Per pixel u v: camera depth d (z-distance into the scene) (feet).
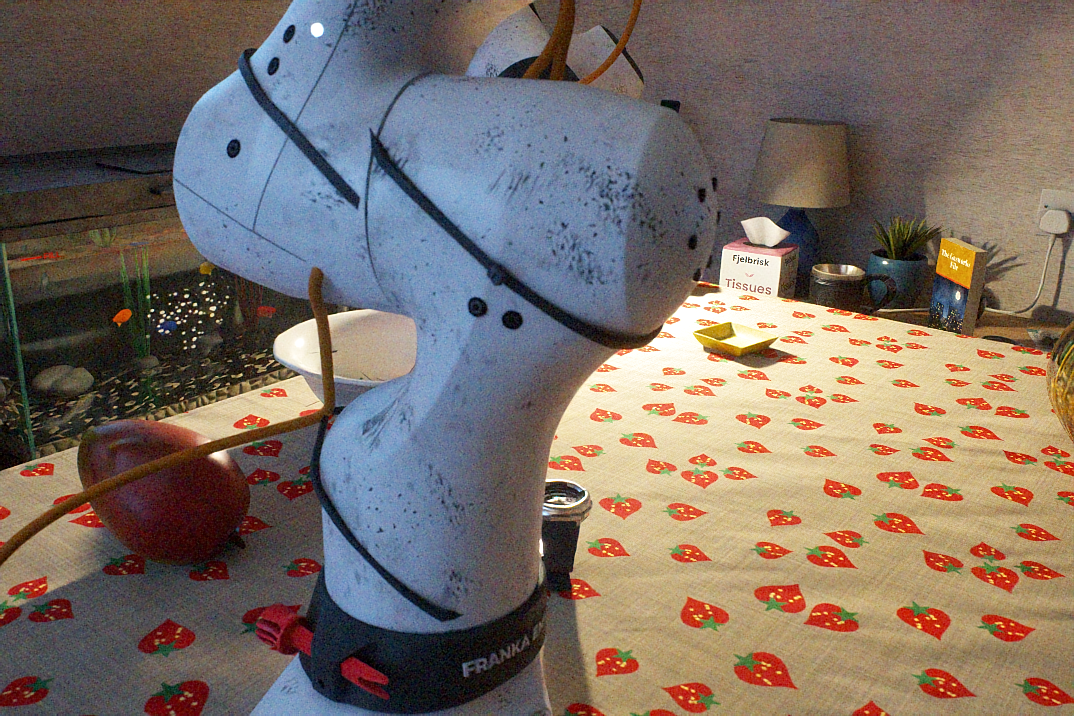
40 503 2.778
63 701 1.988
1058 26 5.658
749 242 5.992
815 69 6.564
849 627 2.321
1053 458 3.295
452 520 1.419
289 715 1.522
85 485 2.404
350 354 3.599
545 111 1.229
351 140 1.293
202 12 5.573
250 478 2.968
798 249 5.980
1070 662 2.217
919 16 6.095
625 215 1.175
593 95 1.261
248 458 3.101
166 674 2.079
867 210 6.582
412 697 1.467
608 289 1.215
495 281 1.218
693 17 7.000
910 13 6.122
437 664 1.470
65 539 2.594
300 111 1.321
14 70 4.820
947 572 2.573
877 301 6.165
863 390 3.865
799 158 5.977
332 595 1.552
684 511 2.852
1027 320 6.017
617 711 2.011
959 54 6.010
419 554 1.433
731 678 2.125
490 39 2.719
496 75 2.679
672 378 3.929
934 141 6.219
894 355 4.299
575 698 2.046
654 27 7.204
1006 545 2.720
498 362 1.294
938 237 6.346
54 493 2.837
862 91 6.413
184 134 1.430
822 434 3.430
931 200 6.317
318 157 1.303
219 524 2.391
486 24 1.500
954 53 6.025
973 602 2.440
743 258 5.814
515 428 1.380
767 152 6.125
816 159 5.963
